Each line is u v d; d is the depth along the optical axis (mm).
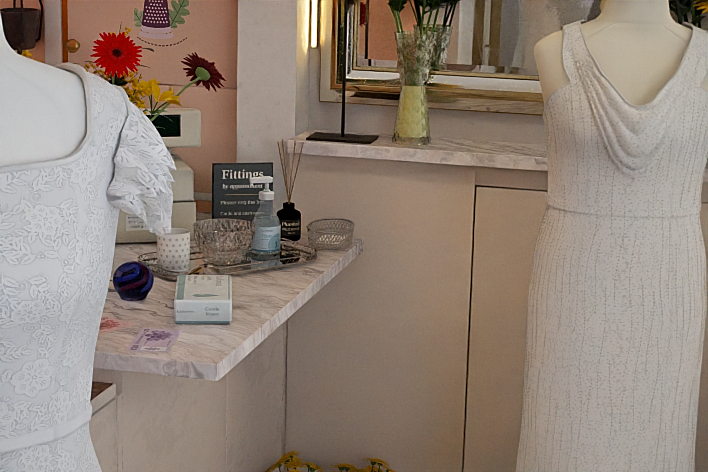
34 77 1371
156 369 2605
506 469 3560
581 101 2743
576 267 2820
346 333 3585
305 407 3649
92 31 3724
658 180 2765
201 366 2583
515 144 3522
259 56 3539
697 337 2868
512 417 3530
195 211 3427
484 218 3449
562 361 2864
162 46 3688
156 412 2823
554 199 2842
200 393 3055
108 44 3004
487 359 3516
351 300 3565
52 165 1350
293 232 3473
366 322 3568
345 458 3652
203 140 3715
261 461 3509
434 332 3532
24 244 1311
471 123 3563
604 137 2713
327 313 3587
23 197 1330
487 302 3488
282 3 3500
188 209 3421
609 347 2836
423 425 3586
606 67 2763
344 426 3635
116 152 1419
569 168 2794
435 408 3570
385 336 3563
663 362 2844
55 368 1379
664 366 2847
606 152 2742
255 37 3532
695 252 2826
